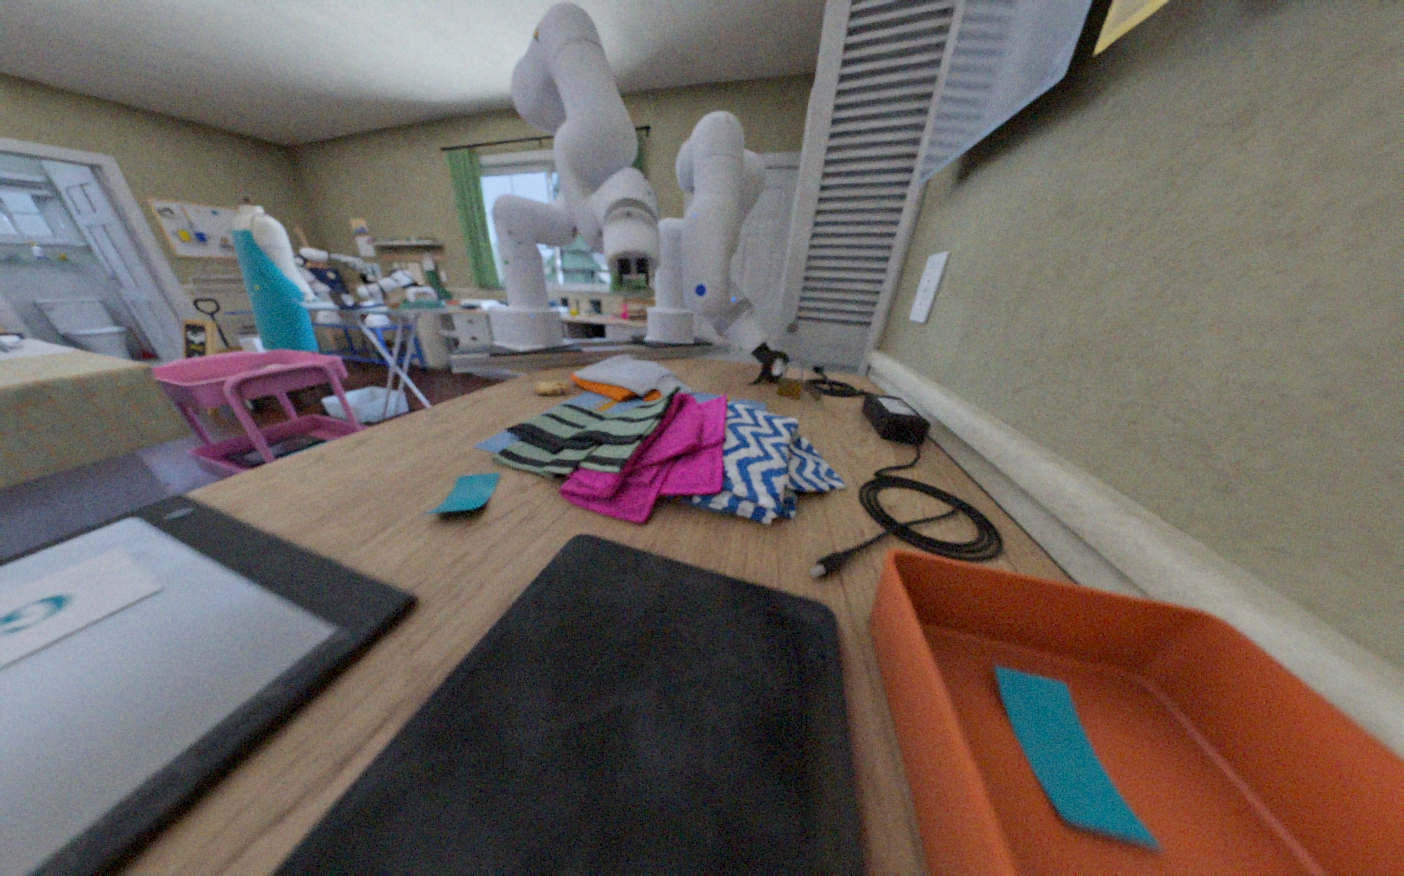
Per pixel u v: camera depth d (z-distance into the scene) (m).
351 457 0.295
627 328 2.771
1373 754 0.081
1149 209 0.207
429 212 3.414
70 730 0.099
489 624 0.158
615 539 0.217
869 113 0.647
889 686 0.133
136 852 0.082
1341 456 0.118
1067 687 0.137
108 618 0.135
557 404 0.450
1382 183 0.114
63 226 3.105
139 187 2.680
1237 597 0.131
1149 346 0.199
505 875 0.083
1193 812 0.099
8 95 2.038
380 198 3.510
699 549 0.213
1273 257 0.145
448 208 3.332
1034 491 0.243
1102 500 0.199
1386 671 0.098
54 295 3.126
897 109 0.626
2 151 2.065
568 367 0.647
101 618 0.135
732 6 1.646
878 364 0.648
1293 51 0.141
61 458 0.587
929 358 0.495
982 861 0.071
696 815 0.097
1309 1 0.136
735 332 0.500
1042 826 0.098
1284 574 0.129
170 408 0.719
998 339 0.346
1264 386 0.144
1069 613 0.140
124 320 3.597
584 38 0.366
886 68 0.667
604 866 0.086
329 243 3.999
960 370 0.409
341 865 0.082
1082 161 0.265
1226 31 0.169
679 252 0.716
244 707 0.112
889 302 0.685
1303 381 0.132
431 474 0.277
